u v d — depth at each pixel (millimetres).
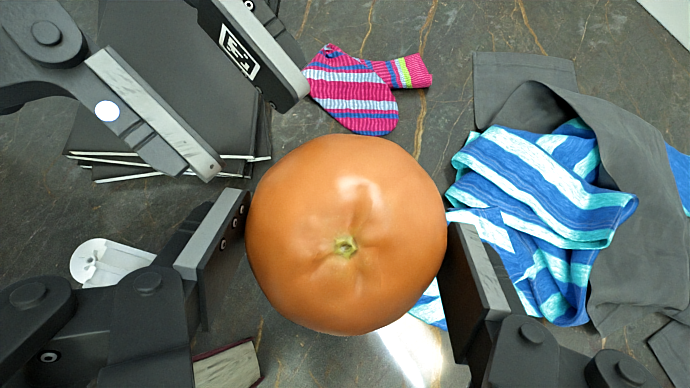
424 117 406
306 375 317
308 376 317
